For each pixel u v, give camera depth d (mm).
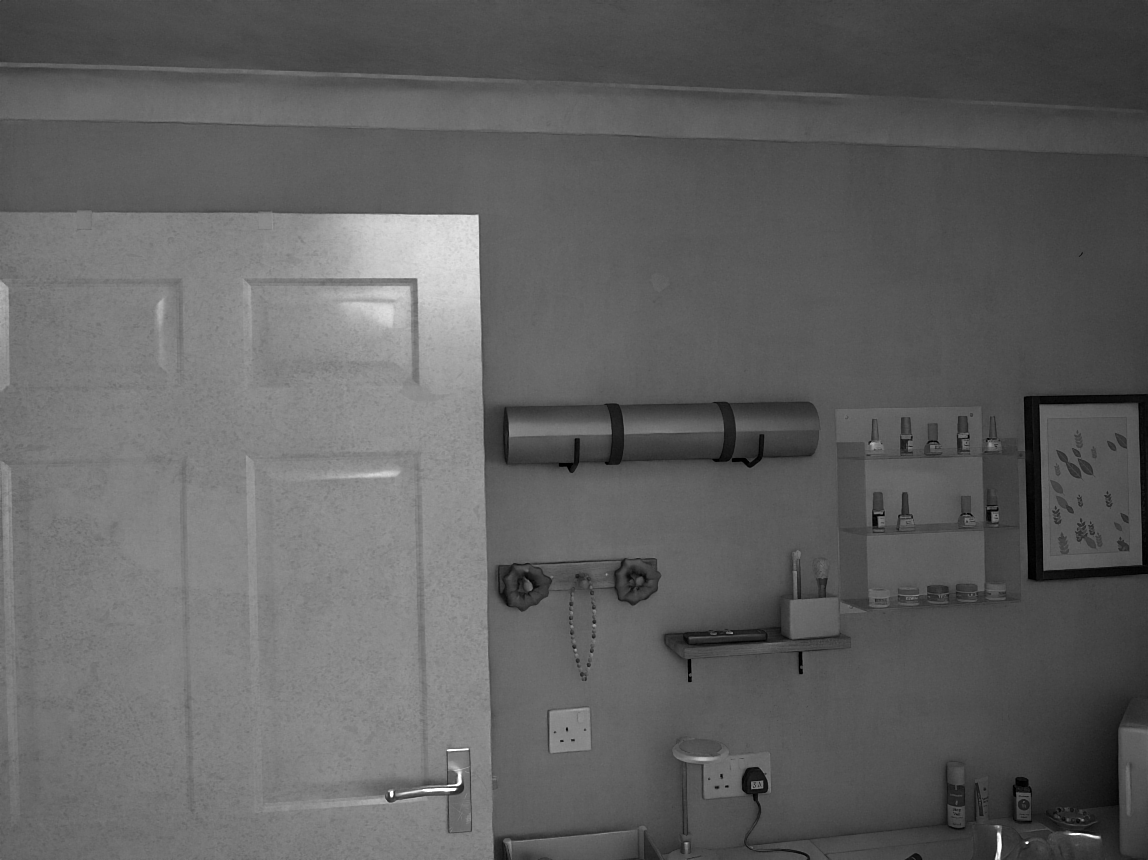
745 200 1996
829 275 2026
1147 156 2162
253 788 1656
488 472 1897
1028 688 2095
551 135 1927
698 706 1965
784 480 2003
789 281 2010
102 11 1498
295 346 1676
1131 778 1818
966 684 2069
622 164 1952
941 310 2070
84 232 1626
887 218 2051
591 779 1925
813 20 1601
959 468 2068
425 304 1709
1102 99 2007
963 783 2001
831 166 2030
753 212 1999
